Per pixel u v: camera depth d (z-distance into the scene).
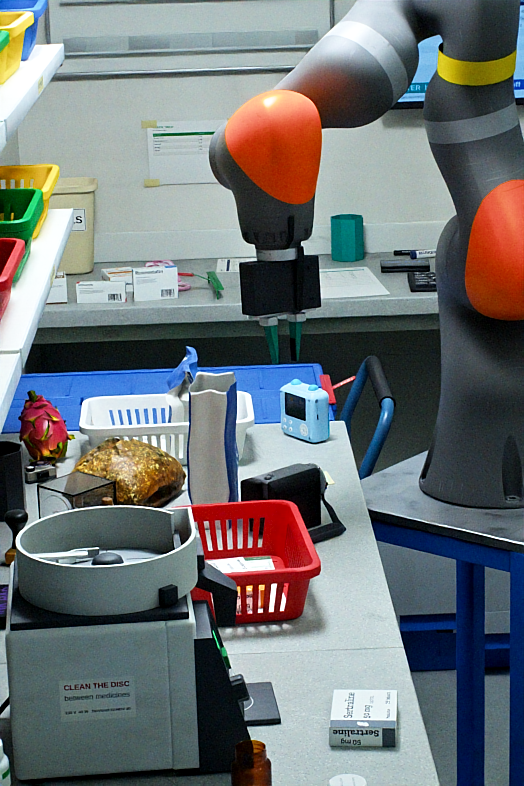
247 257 4.484
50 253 2.666
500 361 2.852
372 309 4.032
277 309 2.570
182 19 4.324
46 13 4.306
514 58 2.716
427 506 2.868
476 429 2.853
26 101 2.303
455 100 2.715
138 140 4.417
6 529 2.683
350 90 2.581
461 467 2.866
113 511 2.055
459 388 2.863
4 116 2.099
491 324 2.889
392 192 4.471
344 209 4.478
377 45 2.581
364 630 2.292
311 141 2.517
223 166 2.547
